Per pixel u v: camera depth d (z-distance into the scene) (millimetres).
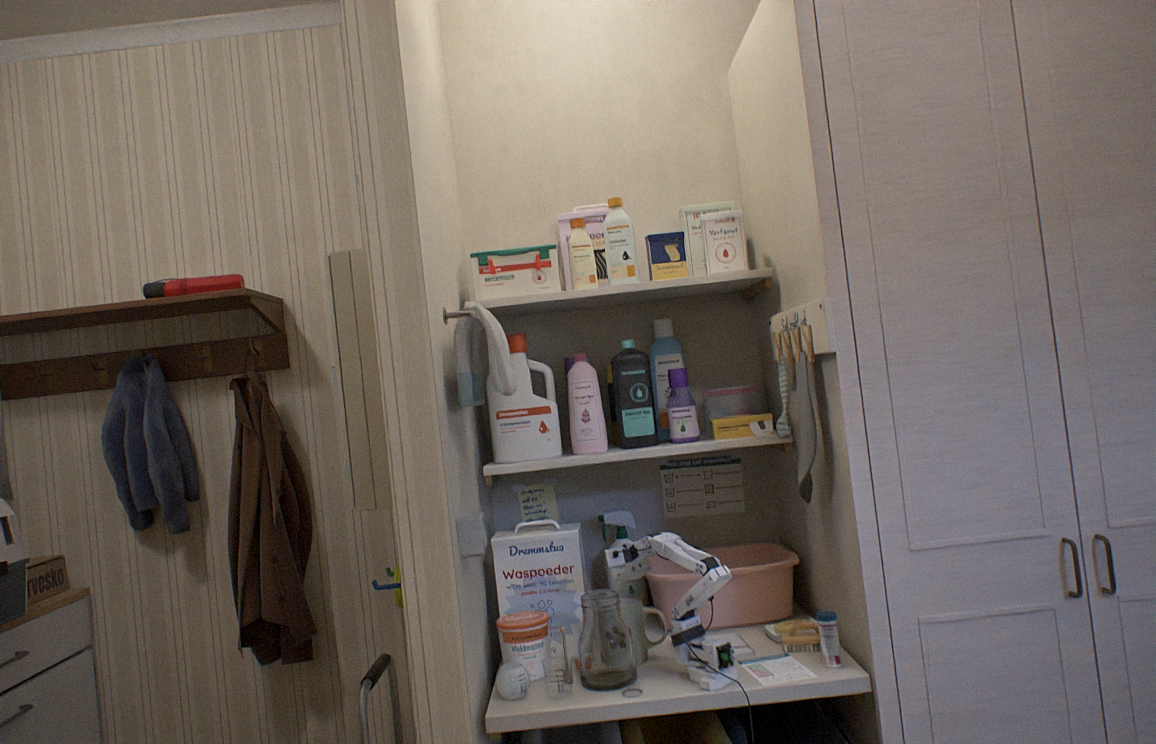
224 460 2447
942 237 1596
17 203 2475
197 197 2470
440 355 1694
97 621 2437
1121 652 1570
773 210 1977
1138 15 1605
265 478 2299
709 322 2295
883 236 1597
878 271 1592
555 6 2324
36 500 2449
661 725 2076
